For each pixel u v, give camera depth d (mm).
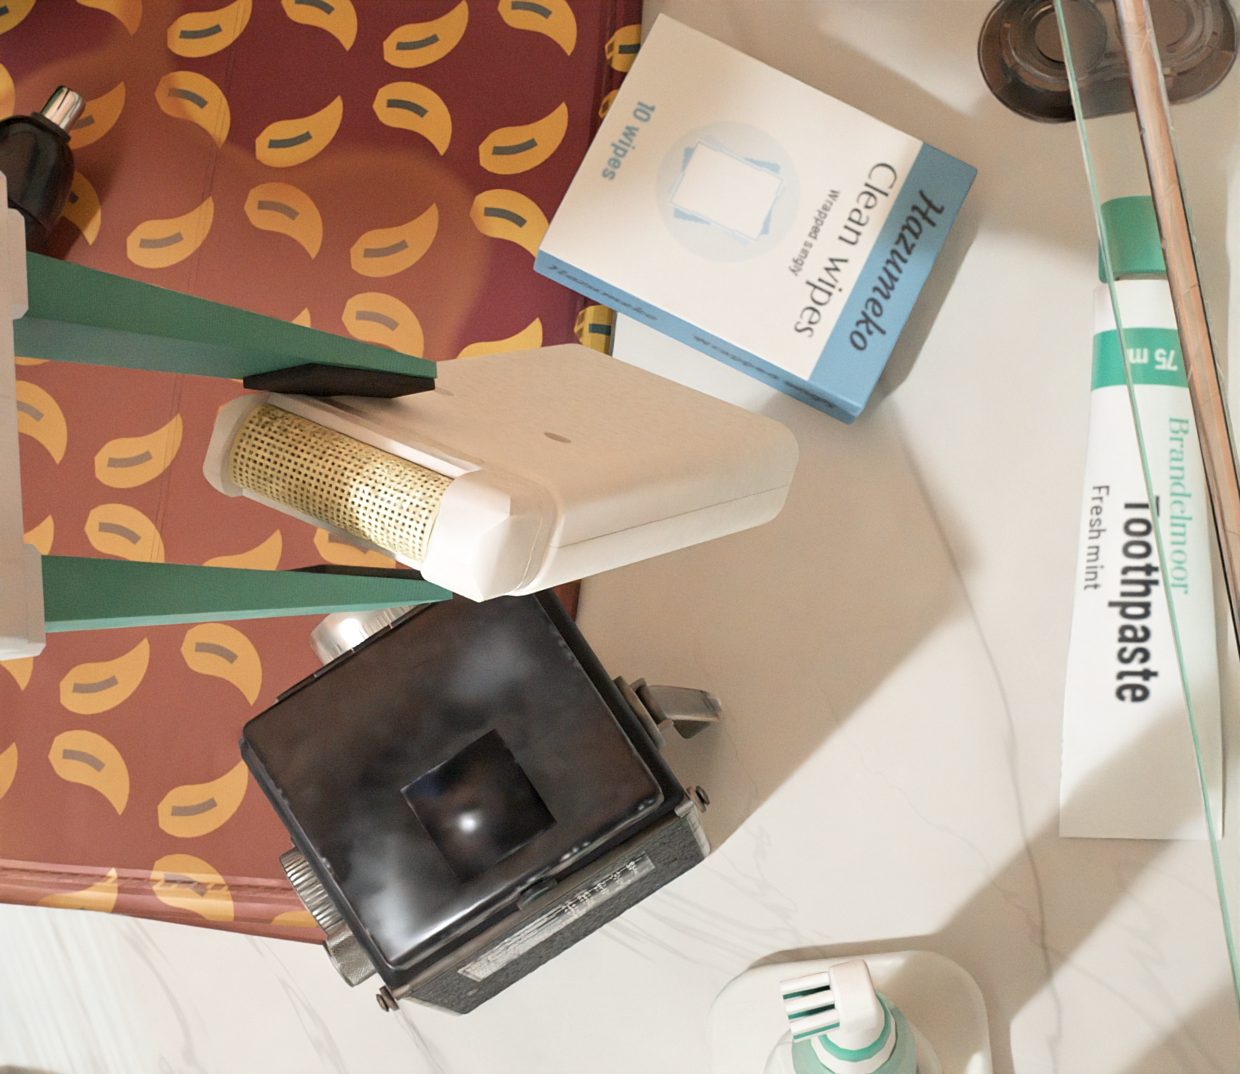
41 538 846
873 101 862
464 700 689
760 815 819
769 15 869
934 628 827
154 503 847
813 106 831
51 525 847
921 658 826
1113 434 815
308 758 689
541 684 688
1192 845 810
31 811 829
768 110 830
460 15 872
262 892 820
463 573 537
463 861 683
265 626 837
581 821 683
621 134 826
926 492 836
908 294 825
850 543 834
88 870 824
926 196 830
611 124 826
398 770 687
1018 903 809
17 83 877
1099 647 814
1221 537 536
